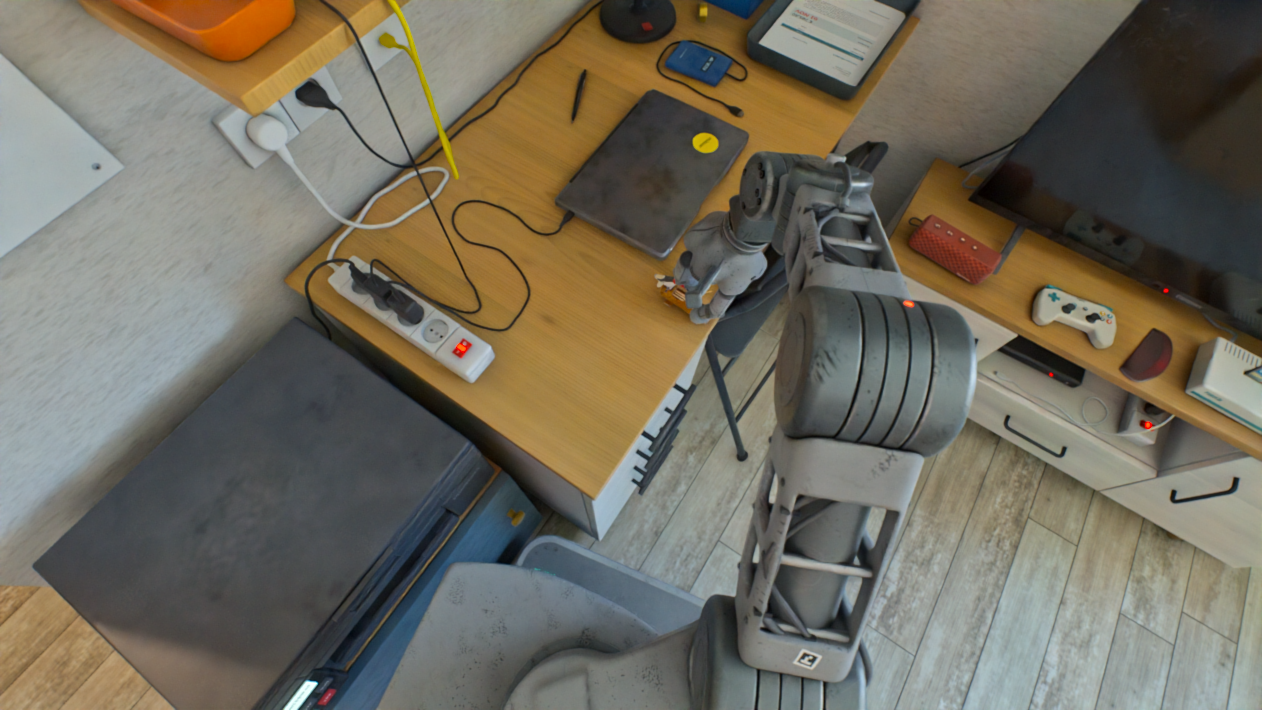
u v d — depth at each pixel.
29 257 0.601
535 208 0.962
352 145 0.883
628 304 0.888
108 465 0.813
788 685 0.391
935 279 1.207
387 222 0.941
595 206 0.939
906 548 1.450
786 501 0.348
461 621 0.598
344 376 0.814
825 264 0.383
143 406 0.811
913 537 1.462
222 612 0.682
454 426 1.219
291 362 0.820
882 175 1.572
